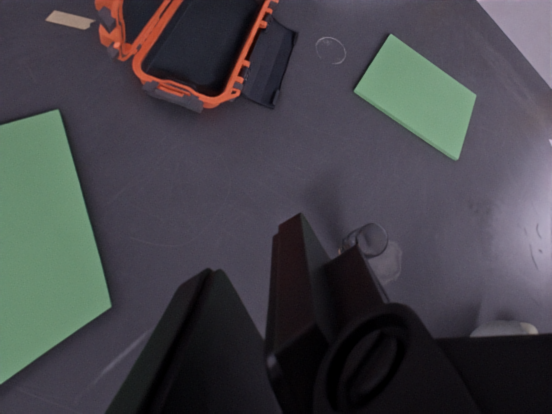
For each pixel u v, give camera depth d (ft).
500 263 1.887
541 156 2.597
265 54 1.933
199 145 1.500
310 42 2.172
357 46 2.346
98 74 1.440
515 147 2.518
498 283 1.805
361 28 2.461
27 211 1.089
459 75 2.680
